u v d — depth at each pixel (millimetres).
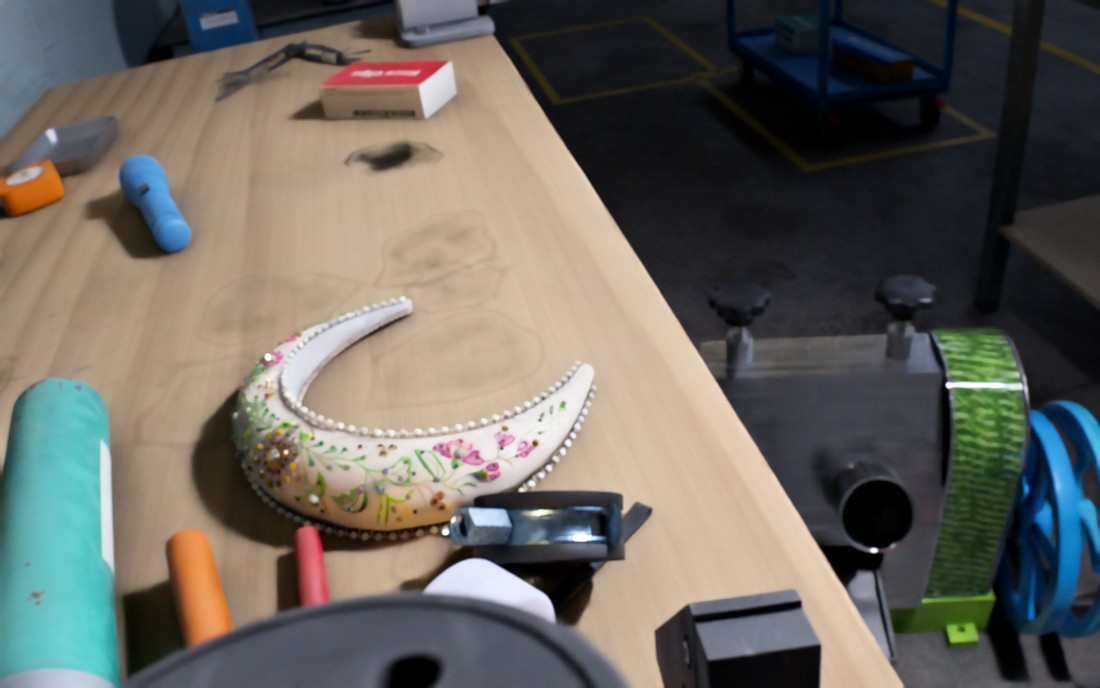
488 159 834
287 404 482
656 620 382
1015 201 1886
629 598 394
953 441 1144
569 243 678
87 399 490
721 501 437
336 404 540
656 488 450
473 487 437
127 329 646
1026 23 1659
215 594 386
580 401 498
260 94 1107
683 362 537
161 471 502
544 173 792
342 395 547
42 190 874
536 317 597
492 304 617
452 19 1229
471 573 343
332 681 80
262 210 798
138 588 426
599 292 614
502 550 360
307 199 806
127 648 394
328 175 848
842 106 2861
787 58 3218
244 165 901
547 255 666
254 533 453
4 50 1218
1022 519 1240
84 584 365
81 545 384
